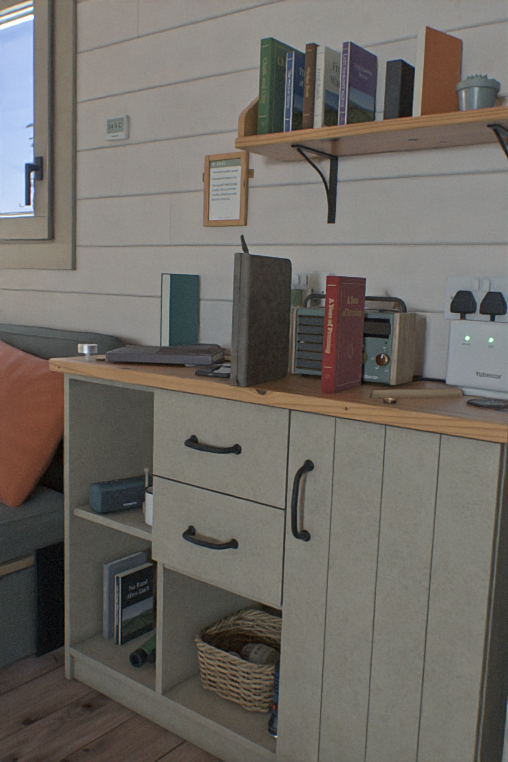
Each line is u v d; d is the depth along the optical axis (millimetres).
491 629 1106
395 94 1390
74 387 1694
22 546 1715
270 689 1519
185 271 1947
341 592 1241
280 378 1439
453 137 1378
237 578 1385
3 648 1722
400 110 1395
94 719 1625
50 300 2315
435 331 1526
